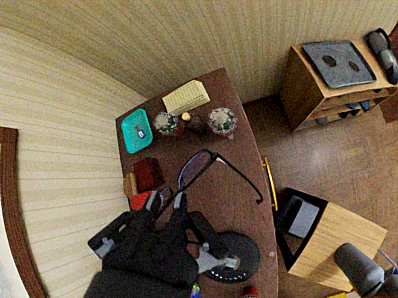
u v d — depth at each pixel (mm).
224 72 345
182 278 92
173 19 327
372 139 568
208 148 369
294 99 679
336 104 473
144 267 104
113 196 437
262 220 311
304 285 783
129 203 478
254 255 291
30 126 246
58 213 277
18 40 177
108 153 460
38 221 230
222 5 276
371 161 583
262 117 992
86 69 418
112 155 473
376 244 223
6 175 177
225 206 350
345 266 234
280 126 935
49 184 274
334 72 347
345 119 685
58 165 303
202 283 368
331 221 336
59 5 165
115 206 434
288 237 897
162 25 345
